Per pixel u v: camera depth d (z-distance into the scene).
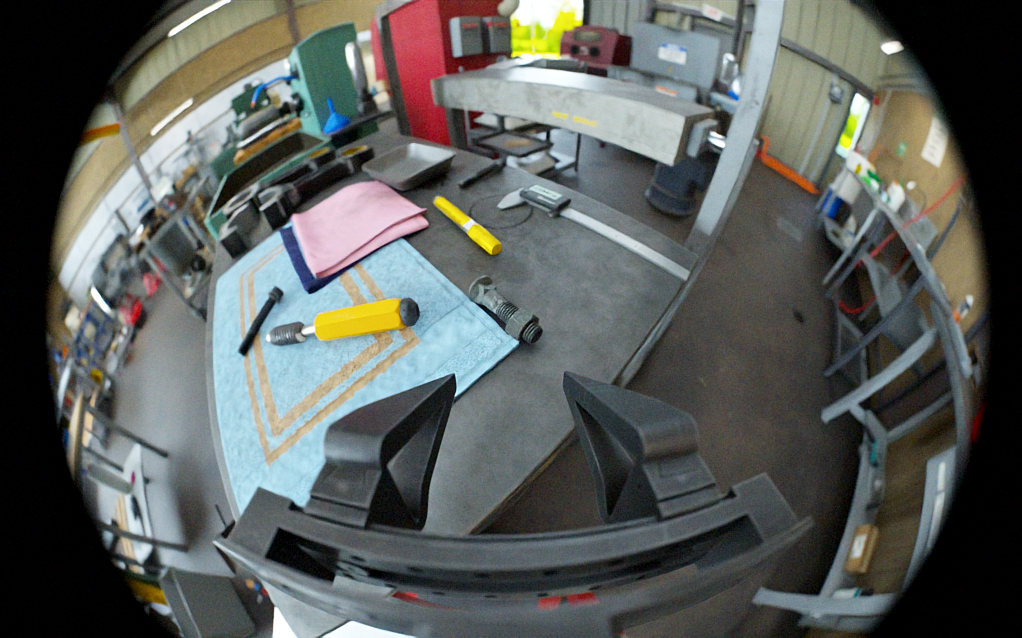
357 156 0.436
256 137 0.678
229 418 0.170
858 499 0.432
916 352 0.342
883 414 0.663
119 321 1.534
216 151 2.823
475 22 1.129
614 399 0.095
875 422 0.598
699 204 2.029
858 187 1.488
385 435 0.068
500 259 0.283
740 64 2.645
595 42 3.229
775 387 1.052
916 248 0.400
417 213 0.322
